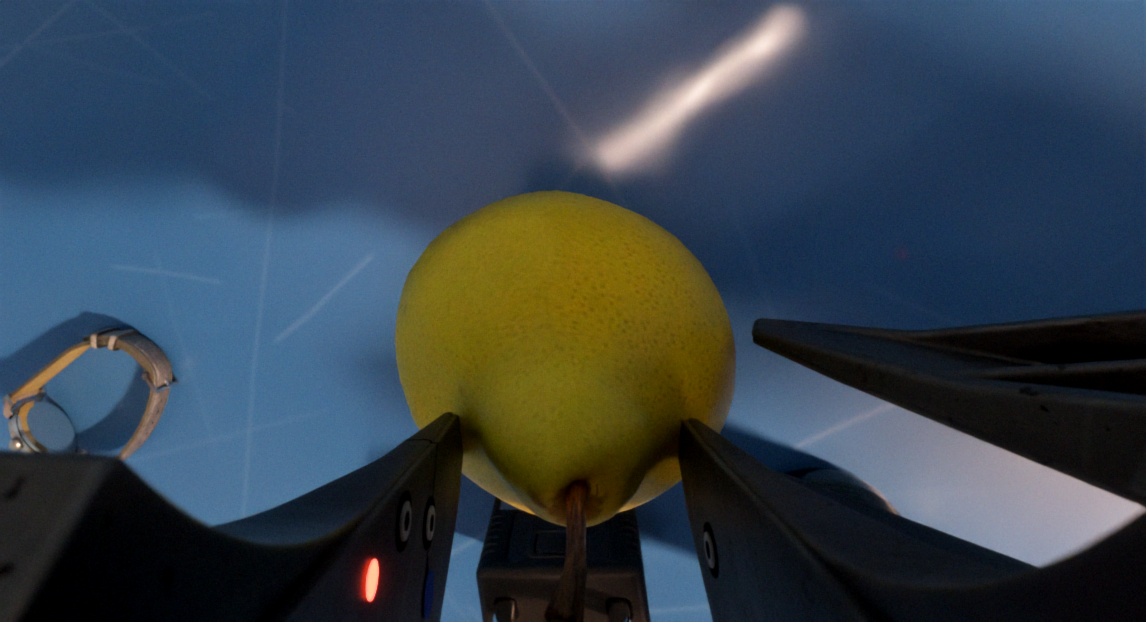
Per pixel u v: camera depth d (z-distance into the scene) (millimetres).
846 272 290
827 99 285
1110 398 95
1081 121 266
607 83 304
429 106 323
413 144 326
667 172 302
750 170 294
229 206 350
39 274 379
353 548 81
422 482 113
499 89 315
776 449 302
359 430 345
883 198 284
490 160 318
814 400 297
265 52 338
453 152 322
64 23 362
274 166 343
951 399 112
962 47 273
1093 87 265
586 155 309
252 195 347
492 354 142
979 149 275
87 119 364
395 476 103
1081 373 114
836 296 291
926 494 290
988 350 136
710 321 146
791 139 290
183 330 362
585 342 137
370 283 337
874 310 288
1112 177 266
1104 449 94
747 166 294
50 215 374
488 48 314
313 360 347
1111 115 264
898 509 293
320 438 350
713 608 119
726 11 291
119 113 359
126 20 354
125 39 355
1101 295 270
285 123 339
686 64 296
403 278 333
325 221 339
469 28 315
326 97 333
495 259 150
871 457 294
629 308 140
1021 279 276
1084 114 266
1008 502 284
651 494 150
